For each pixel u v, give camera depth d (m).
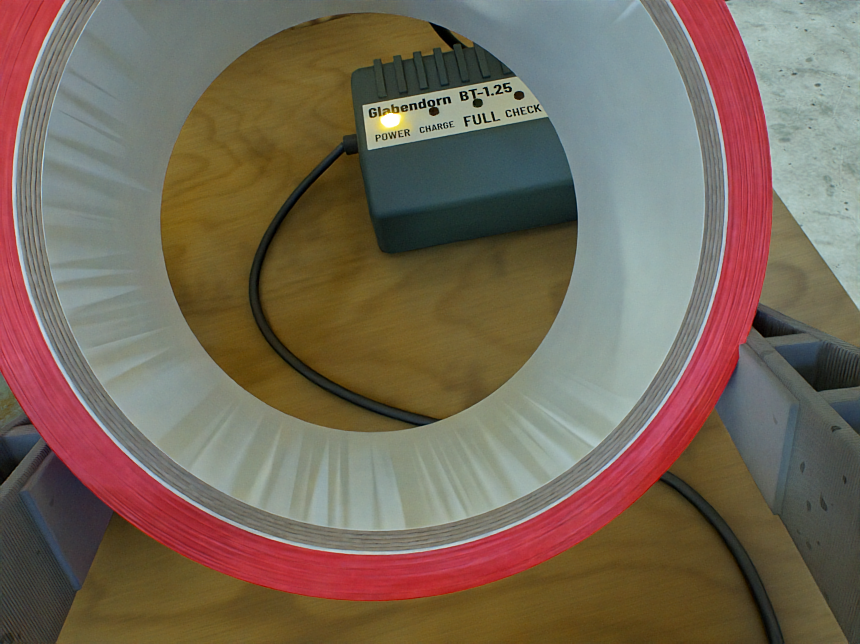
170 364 0.107
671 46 0.084
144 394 0.090
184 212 0.386
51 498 0.084
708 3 0.085
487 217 0.333
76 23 0.077
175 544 0.083
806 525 0.078
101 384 0.080
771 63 1.673
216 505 0.083
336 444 0.122
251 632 0.266
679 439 0.089
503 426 0.115
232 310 0.347
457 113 0.326
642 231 0.104
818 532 0.075
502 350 0.317
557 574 0.264
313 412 0.312
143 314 0.107
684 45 0.084
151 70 0.100
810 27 1.723
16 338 0.079
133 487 0.082
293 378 0.322
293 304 0.344
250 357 0.331
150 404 0.089
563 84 0.117
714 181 0.086
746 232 0.087
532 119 0.319
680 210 0.092
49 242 0.080
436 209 0.324
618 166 0.111
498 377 0.310
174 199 0.392
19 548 0.079
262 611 0.269
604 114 0.109
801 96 1.605
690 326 0.087
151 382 0.095
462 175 0.320
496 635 0.255
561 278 0.334
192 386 0.109
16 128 0.078
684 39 0.084
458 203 0.323
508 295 0.332
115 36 0.085
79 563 0.088
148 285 0.114
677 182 0.093
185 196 0.392
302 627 0.265
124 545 0.290
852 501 0.068
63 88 0.079
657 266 0.098
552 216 0.338
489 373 0.312
